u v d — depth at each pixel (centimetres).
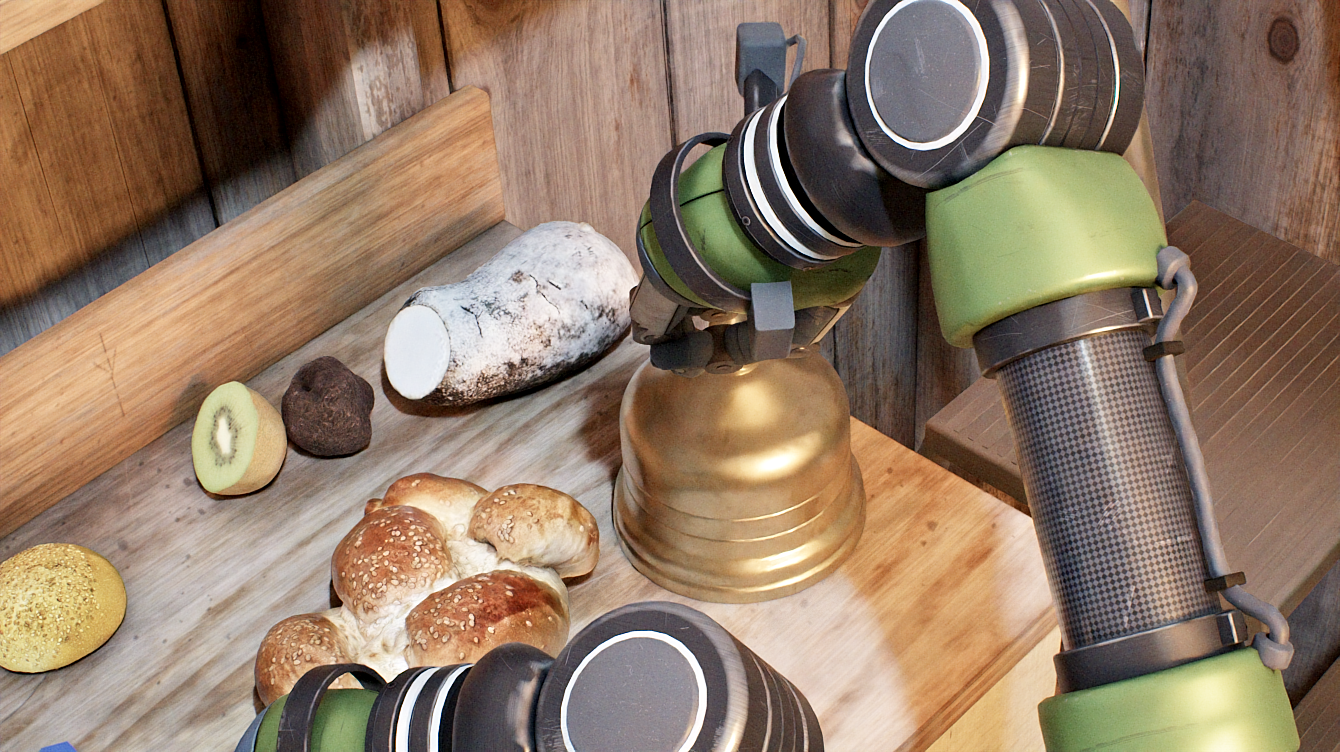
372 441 102.9
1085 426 58.0
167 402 103.3
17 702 90.1
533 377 102.3
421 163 109.9
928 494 97.5
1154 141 161.6
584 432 102.5
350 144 110.7
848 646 90.3
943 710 87.3
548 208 136.9
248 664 91.4
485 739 60.4
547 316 100.9
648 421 90.6
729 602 92.6
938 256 60.1
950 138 59.3
